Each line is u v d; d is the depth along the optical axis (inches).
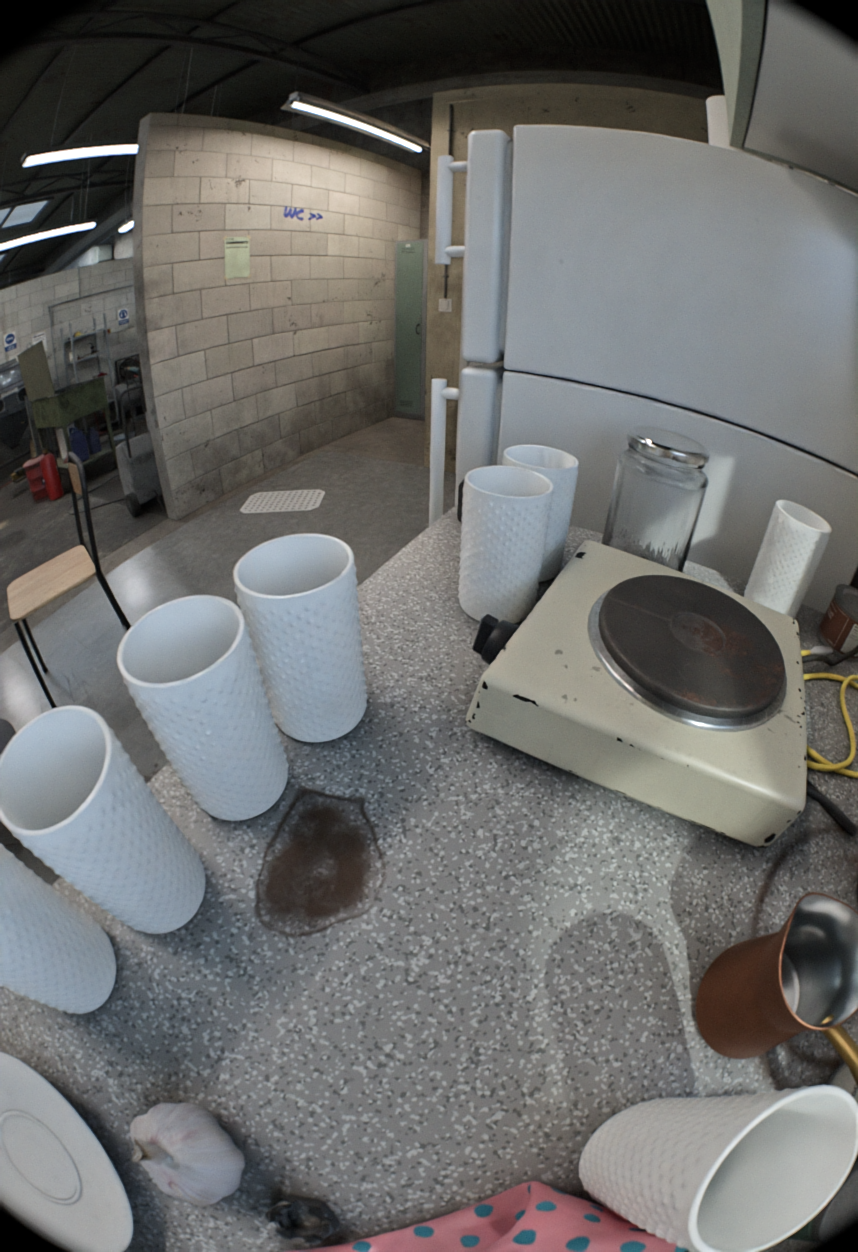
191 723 8.00
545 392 21.86
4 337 125.55
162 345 79.19
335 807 10.94
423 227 135.47
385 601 17.44
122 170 122.14
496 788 11.51
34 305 131.78
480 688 11.38
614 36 44.98
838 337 12.56
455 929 8.66
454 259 89.32
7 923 4.10
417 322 144.98
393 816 10.83
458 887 9.44
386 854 10.04
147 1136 3.11
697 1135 2.56
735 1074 5.09
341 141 117.07
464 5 39.89
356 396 148.97
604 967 7.79
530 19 44.88
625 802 11.08
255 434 116.67
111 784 5.95
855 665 15.05
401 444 144.34
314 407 133.23
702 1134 2.51
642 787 10.19
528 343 20.67
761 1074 4.86
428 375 111.52
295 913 8.71
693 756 9.18
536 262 17.80
